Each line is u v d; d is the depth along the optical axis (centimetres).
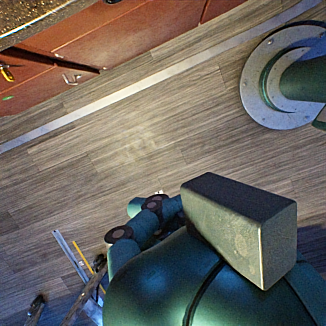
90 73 105.4
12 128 140.4
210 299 6.5
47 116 137.0
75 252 165.9
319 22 116.0
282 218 5.7
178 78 126.6
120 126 136.4
